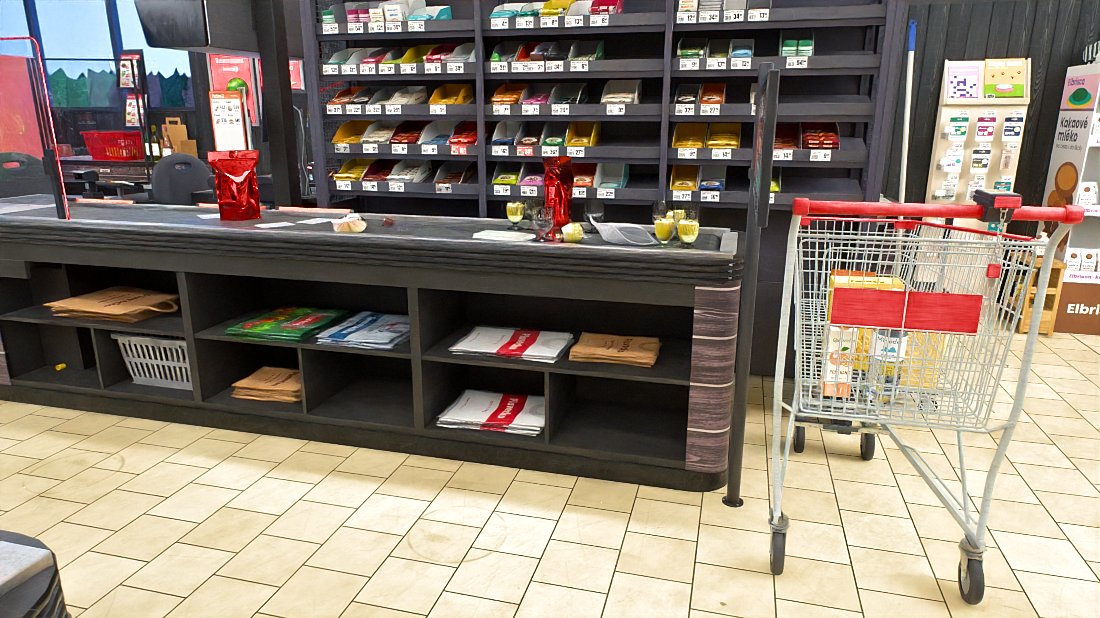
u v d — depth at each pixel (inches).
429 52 121.17
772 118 53.56
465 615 73.17
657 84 120.24
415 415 106.03
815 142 105.48
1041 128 172.42
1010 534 87.33
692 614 73.34
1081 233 175.14
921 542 85.65
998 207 59.89
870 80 113.51
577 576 79.28
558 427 106.88
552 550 83.94
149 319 121.16
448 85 127.16
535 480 99.79
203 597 75.93
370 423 108.53
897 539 86.23
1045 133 172.46
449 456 105.47
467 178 126.09
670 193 112.54
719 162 109.92
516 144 117.98
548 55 113.58
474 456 104.23
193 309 112.82
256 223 116.93
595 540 85.90
